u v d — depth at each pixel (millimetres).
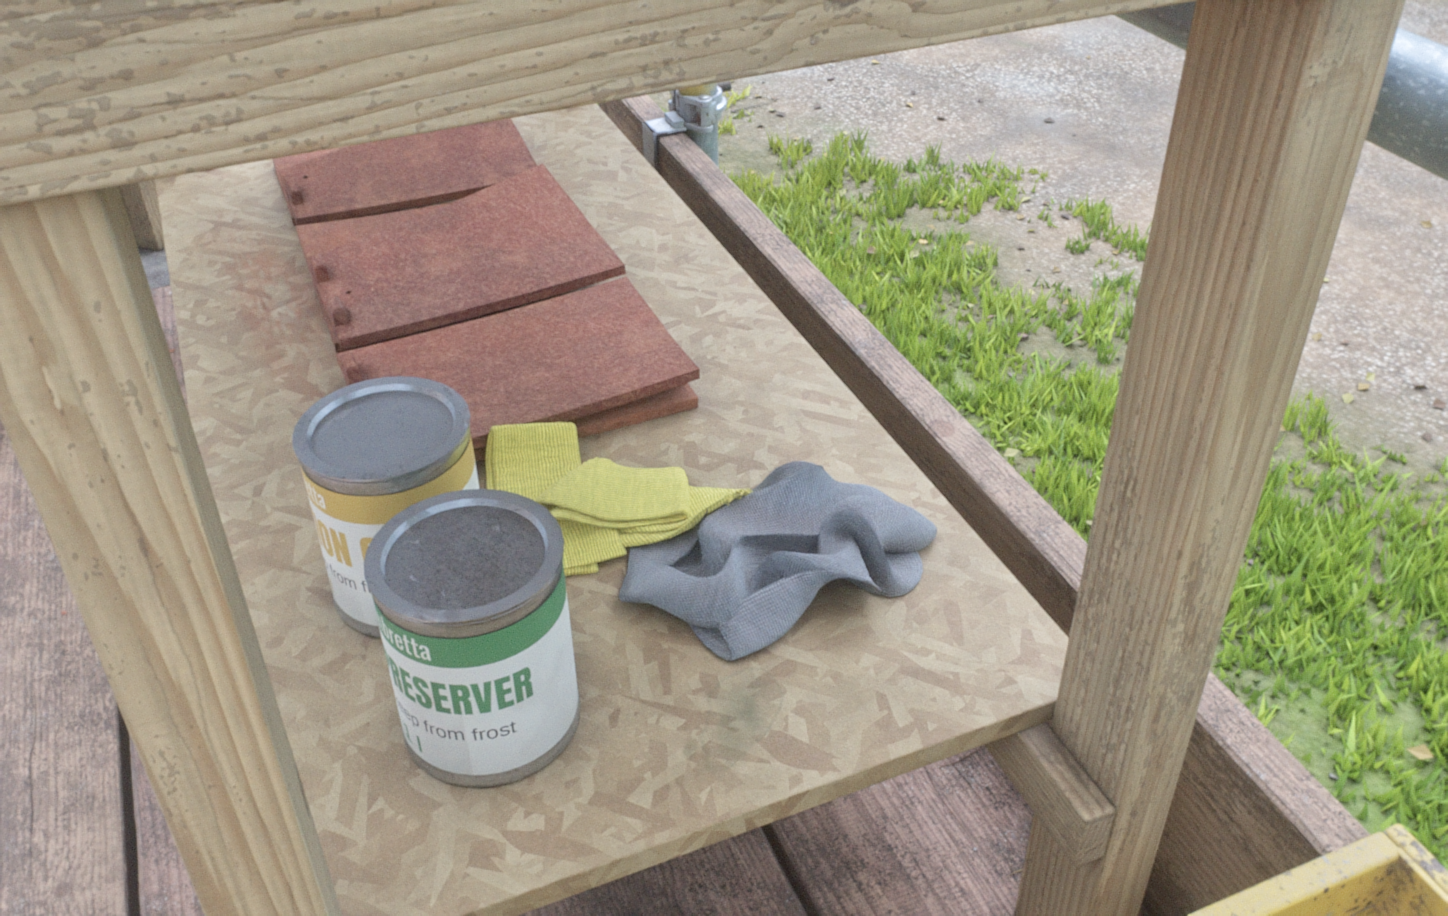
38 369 371
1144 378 642
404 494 788
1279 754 813
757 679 823
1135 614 698
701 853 985
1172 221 596
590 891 960
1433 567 4934
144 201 1730
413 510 751
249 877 513
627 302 1131
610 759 773
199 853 495
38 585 1236
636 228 1321
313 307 1203
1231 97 543
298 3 335
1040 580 983
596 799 750
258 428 1049
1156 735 734
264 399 1083
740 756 773
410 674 714
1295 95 511
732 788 755
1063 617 965
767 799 748
